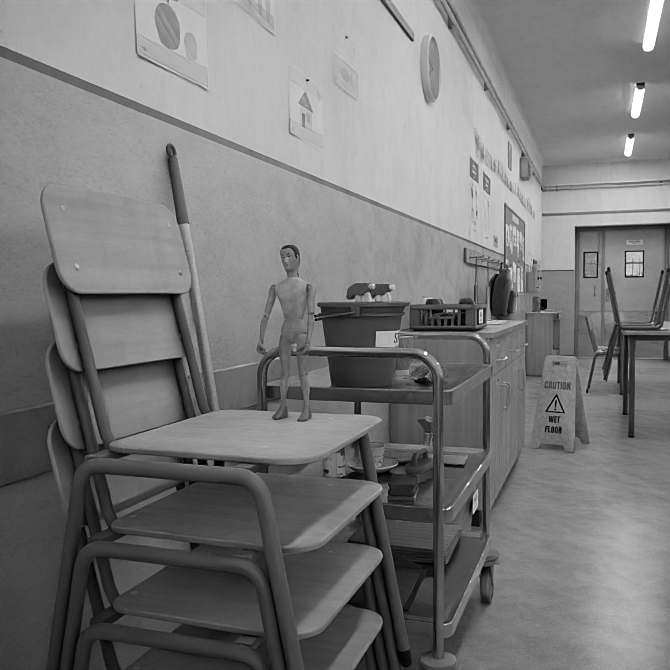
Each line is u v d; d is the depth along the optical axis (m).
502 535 3.204
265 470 1.865
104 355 1.174
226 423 1.252
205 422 1.264
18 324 1.232
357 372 1.888
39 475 1.282
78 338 1.112
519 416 4.466
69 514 1.047
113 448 1.071
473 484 2.054
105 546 1.033
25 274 1.246
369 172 3.082
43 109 1.281
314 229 2.498
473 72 5.529
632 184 11.528
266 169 2.136
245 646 0.980
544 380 5.073
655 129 9.578
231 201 1.936
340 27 2.724
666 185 11.373
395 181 3.472
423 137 4.006
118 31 1.477
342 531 2.477
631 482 4.091
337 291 2.723
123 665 1.515
